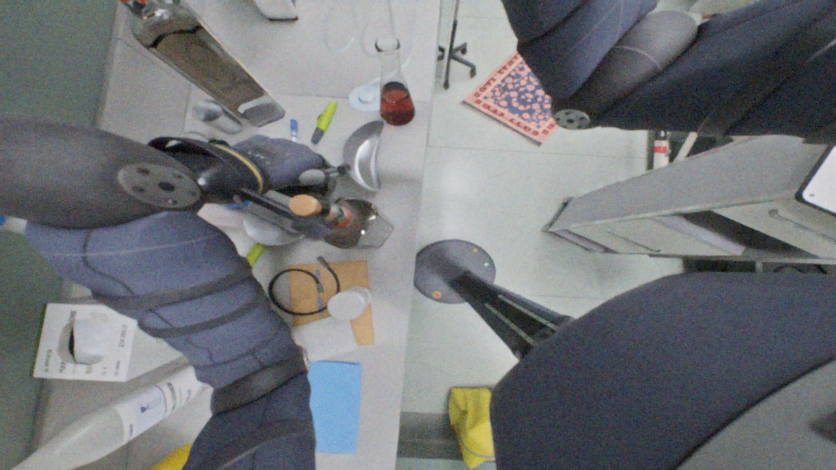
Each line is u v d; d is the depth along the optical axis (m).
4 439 0.236
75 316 0.222
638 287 0.136
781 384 0.065
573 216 1.052
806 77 0.091
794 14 0.093
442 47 1.225
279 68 0.375
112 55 0.281
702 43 0.121
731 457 0.058
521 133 1.294
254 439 0.129
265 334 0.176
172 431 0.338
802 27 0.089
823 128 0.098
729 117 0.116
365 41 0.379
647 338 0.099
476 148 1.296
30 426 0.251
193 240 0.109
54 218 0.078
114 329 0.221
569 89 0.161
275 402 0.163
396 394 0.343
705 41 0.120
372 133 0.360
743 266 1.209
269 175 0.171
